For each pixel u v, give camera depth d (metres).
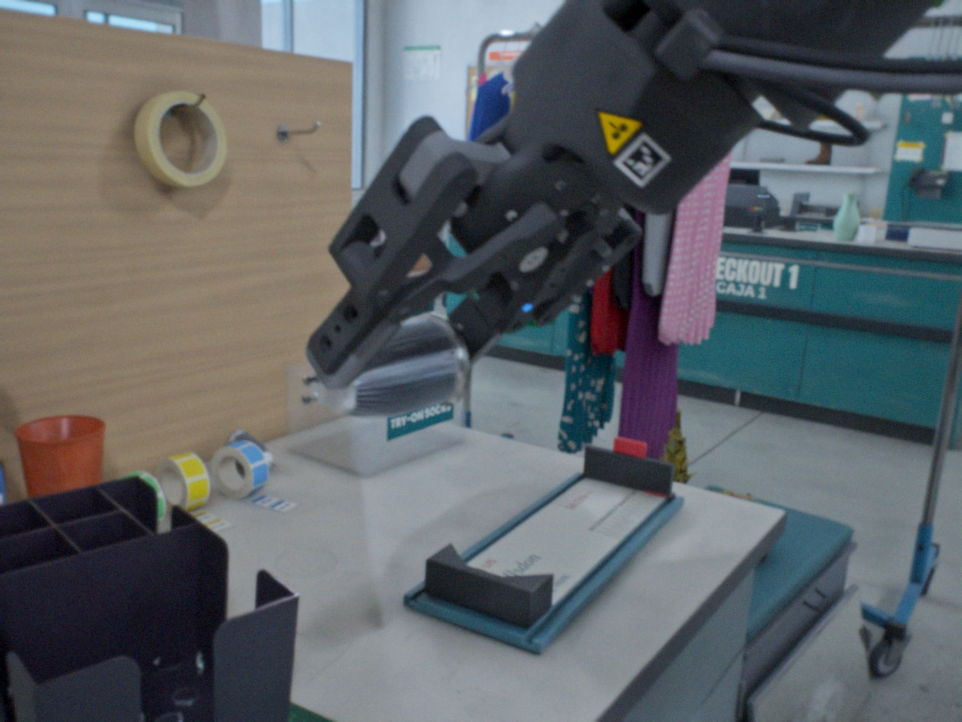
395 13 8.235
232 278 1.076
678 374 4.699
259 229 1.098
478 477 1.075
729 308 4.457
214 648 0.518
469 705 0.635
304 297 1.183
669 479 0.993
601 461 1.032
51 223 0.876
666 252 2.555
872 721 2.036
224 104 1.023
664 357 2.769
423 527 0.927
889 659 2.187
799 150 6.409
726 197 4.690
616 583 0.826
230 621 0.520
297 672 0.665
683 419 4.311
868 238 4.089
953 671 2.255
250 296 1.105
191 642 0.663
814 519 2.005
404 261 0.273
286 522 0.924
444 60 8.016
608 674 0.681
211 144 0.986
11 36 0.814
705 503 1.028
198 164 1.007
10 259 0.848
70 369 0.919
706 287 2.673
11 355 0.865
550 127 0.271
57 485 0.825
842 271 4.142
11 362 0.866
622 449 1.018
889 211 5.812
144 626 0.634
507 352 5.338
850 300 4.144
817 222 5.942
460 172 0.253
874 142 6.121
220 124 0.981
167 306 1.005
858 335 4.150
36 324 0.881
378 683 0.656
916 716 2.063
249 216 1.082
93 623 0.607
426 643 0.712
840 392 4.241
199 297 1.040
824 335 4.238
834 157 6.283
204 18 1.905
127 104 0.922
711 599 0.817
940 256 3.878
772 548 1.844
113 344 0.956
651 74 0.257
